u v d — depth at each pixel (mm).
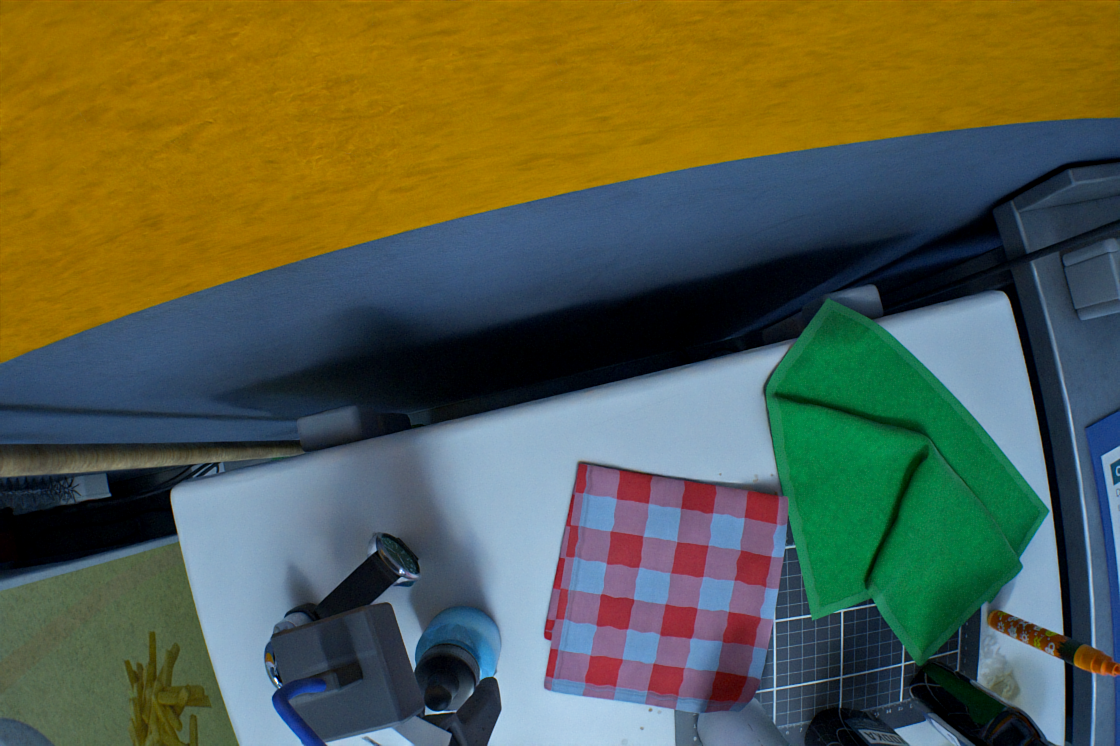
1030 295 412
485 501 376
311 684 155
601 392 384
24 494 405
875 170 298
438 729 213
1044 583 369
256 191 175
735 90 185
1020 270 417
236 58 113
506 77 152
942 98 213
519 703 363
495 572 371
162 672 873
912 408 380
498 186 224
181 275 220
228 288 252
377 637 184
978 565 363
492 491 376
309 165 170
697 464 378
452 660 300
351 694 177
